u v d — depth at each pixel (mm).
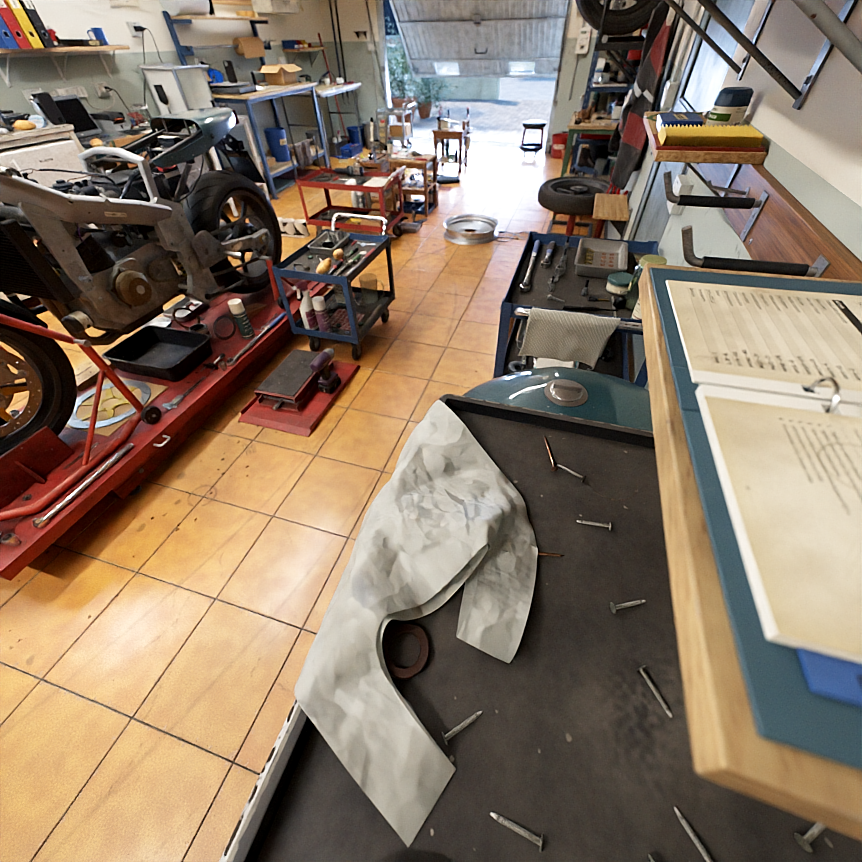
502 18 5543
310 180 3389
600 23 2270
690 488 202
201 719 1120
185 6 3661
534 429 586
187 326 2199
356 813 304
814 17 331
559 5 5249
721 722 135
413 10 5692
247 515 1582
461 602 411
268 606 1331
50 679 1201
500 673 366
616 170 2369
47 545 1335
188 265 1817
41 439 1454
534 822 299
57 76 3083
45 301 1519
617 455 548
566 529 469
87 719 1129
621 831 296
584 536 462
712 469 207
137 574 1420
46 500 1382
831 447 207
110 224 1570
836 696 136
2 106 2839
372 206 4342
